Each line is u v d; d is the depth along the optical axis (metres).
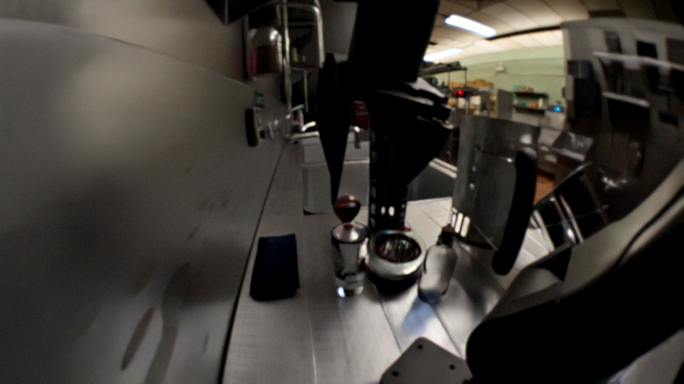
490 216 0.284
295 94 2.166
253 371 0.167
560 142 1.435
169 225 0.139
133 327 0.078
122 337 0.067
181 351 0.115
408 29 0.107
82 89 0.055
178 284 0.137
